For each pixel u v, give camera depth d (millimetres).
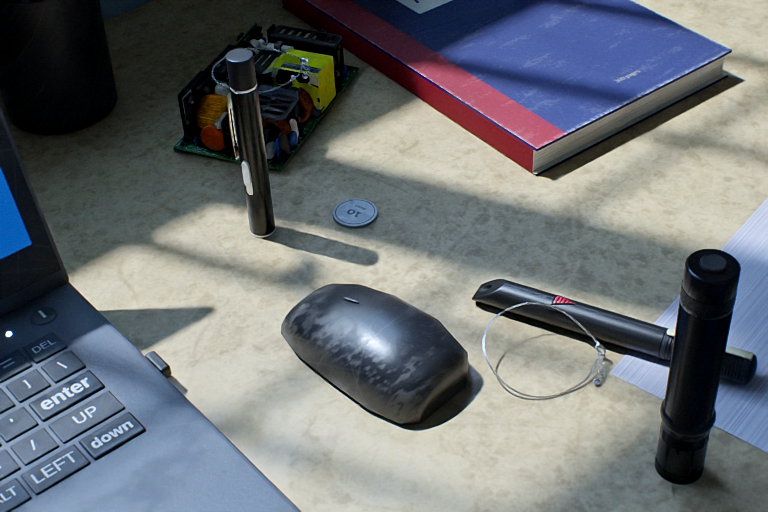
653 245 701
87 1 772
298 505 568
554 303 642
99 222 737
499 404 611
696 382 525
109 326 636
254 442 598
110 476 559
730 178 746
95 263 708
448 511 561
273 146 772
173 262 706
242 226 729
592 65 812
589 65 812
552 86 794
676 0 917
